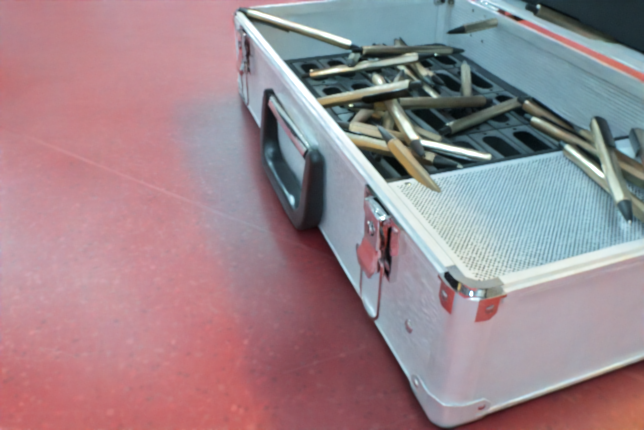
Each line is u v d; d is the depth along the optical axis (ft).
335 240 1.259
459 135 1.556
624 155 1.284
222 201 1.517
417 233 0.854
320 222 1.349
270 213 1.471
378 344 1.101
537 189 1.183
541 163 1.276
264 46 1.570
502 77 1.910
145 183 1.593
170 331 1.127
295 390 1.010
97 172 1.643
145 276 1.264
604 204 1.137
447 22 2.160
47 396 0.992
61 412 0.965
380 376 1.037
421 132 1.499
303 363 1.062
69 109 2.013
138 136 1.834
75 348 1.087
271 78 1.550
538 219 1.093
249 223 1.434
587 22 1.633
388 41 2.153
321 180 1.230
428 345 0.884
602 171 1.186
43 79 2.260
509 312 0.795
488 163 1.290
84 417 0.958
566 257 0.996
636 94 1.389
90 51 2.541
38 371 1.039
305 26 1.873
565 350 0.909
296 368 1.052
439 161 1.263
